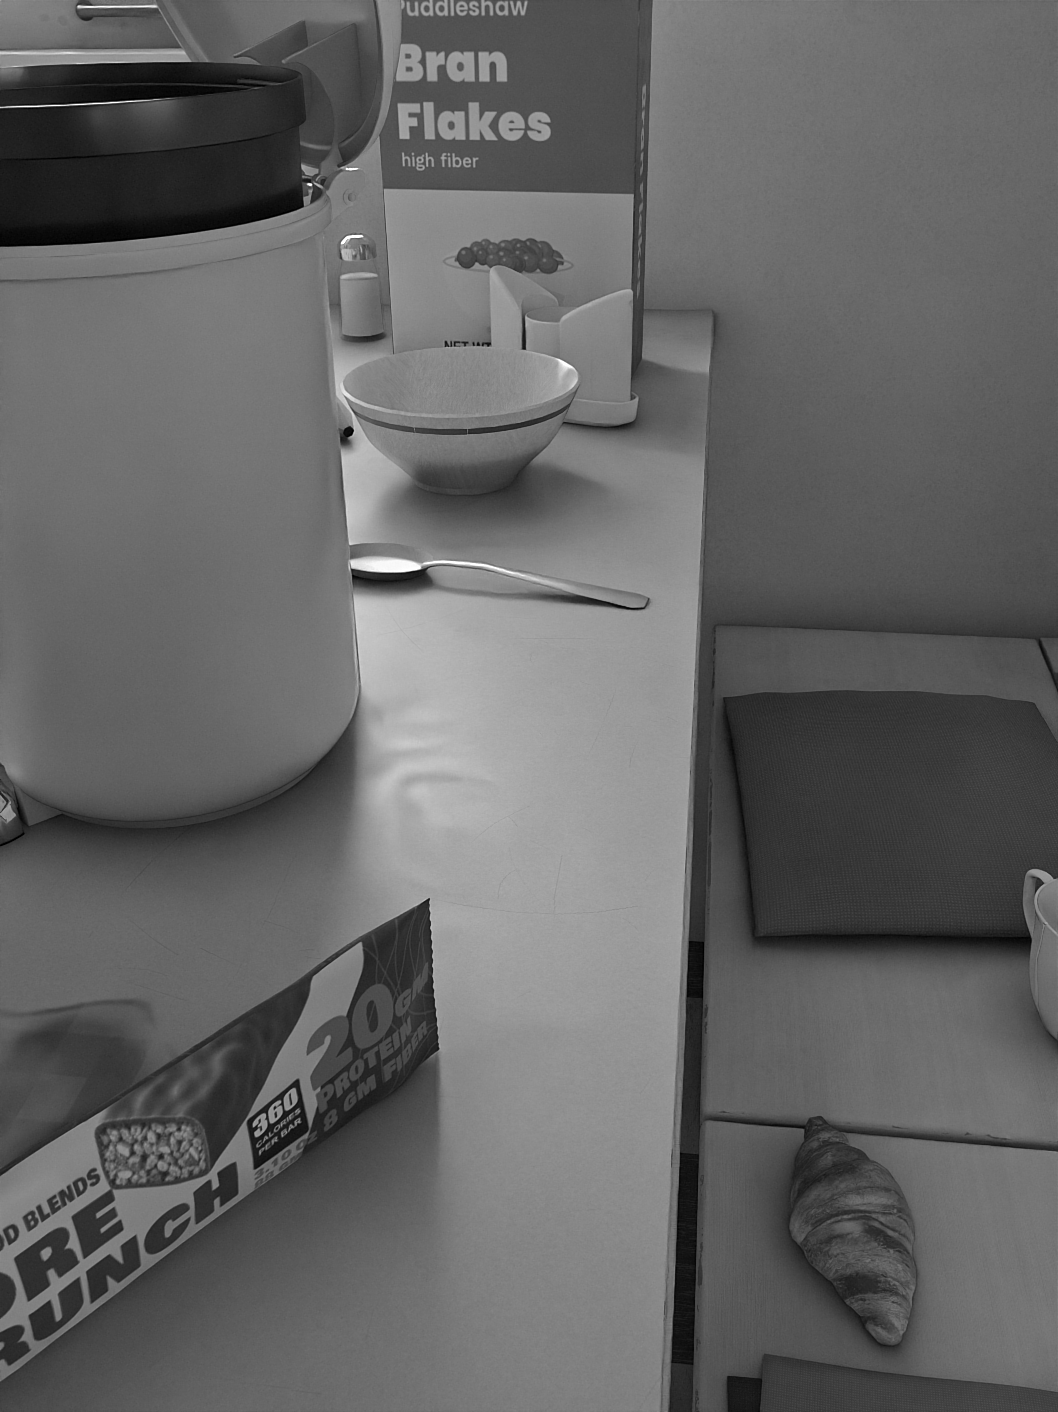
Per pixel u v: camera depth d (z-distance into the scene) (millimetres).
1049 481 1294
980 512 1318
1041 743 1116
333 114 507
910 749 1090
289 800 554
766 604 1397
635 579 737
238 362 452
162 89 528
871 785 1046
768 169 1188
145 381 437
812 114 1162
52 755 508
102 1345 341
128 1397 329
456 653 665
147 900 498
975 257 1202
